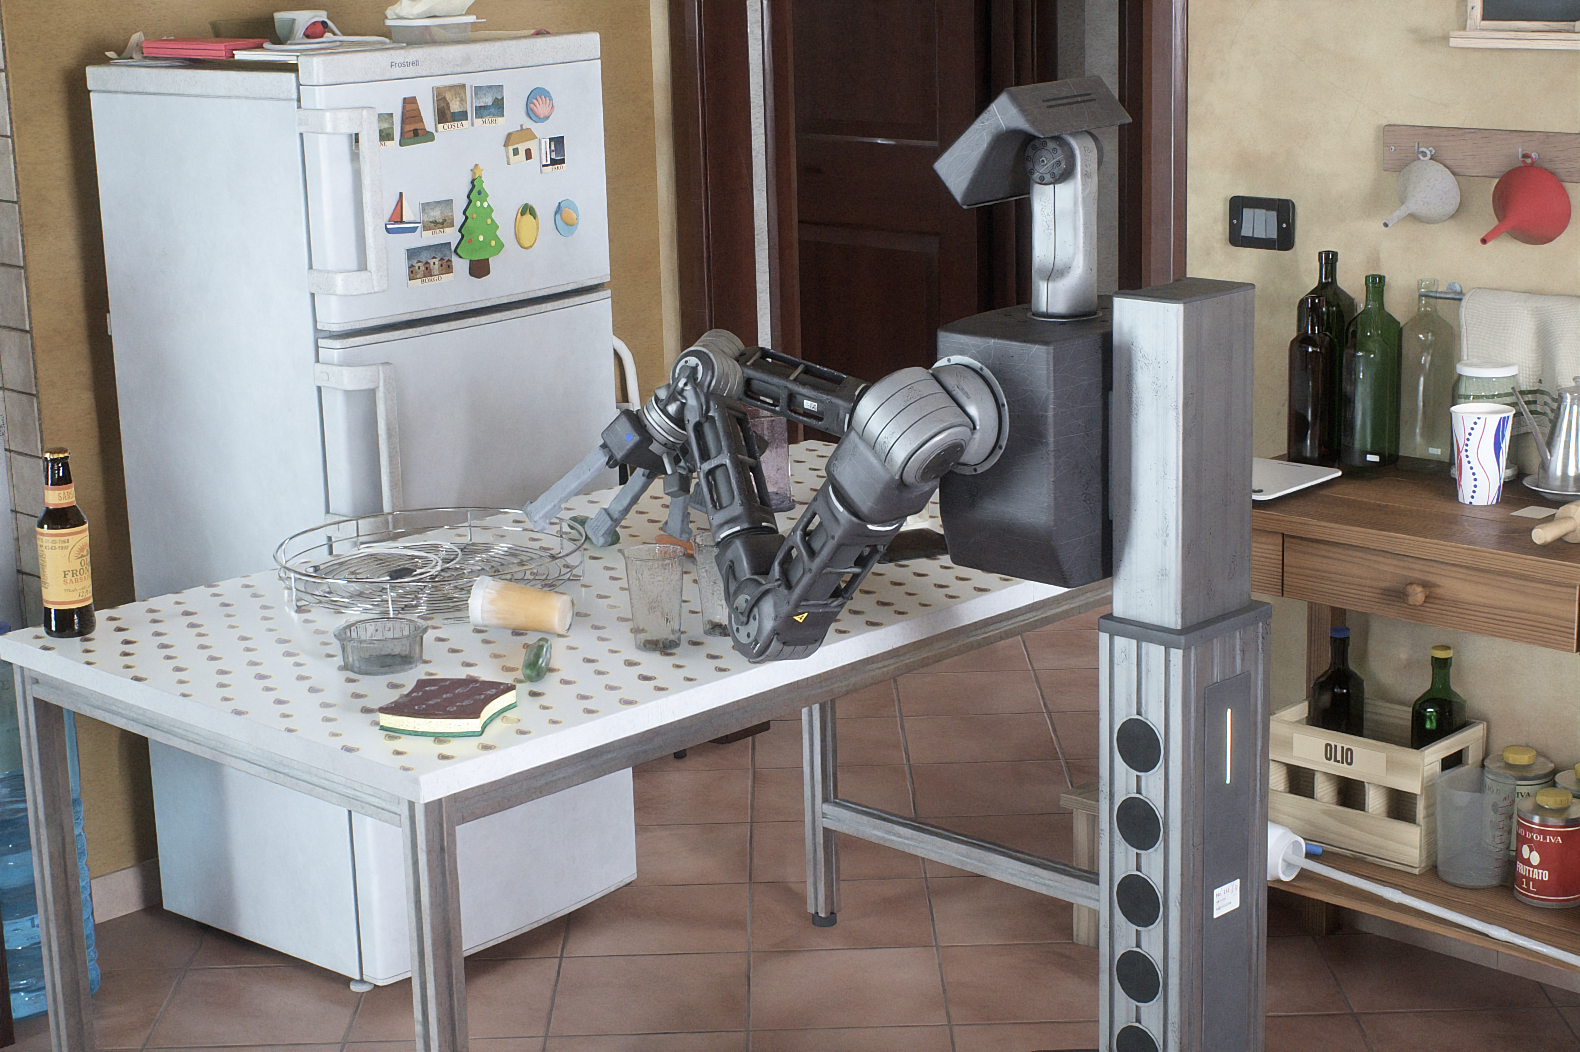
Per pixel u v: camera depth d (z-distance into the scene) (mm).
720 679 2997
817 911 4414
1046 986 4142
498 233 4072
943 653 3290
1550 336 3817
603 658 3092
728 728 3031
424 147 3939
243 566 4141
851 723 5466
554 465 4236
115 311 4229
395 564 3539
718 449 3043
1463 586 3583
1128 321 2732
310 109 3804
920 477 2733
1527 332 3856
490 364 4096
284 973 4280
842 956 4281
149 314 4171
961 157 2803
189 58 4130
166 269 4119
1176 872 2807
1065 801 4232
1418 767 3868
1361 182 4071
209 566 4200
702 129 5068
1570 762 4005
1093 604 3500
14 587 4452
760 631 2928
